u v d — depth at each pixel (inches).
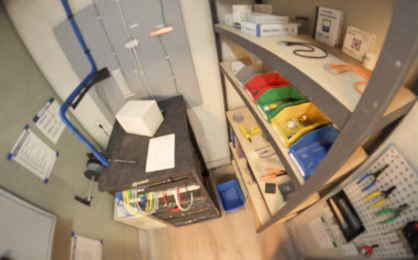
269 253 46.58
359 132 6.27
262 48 14.45
